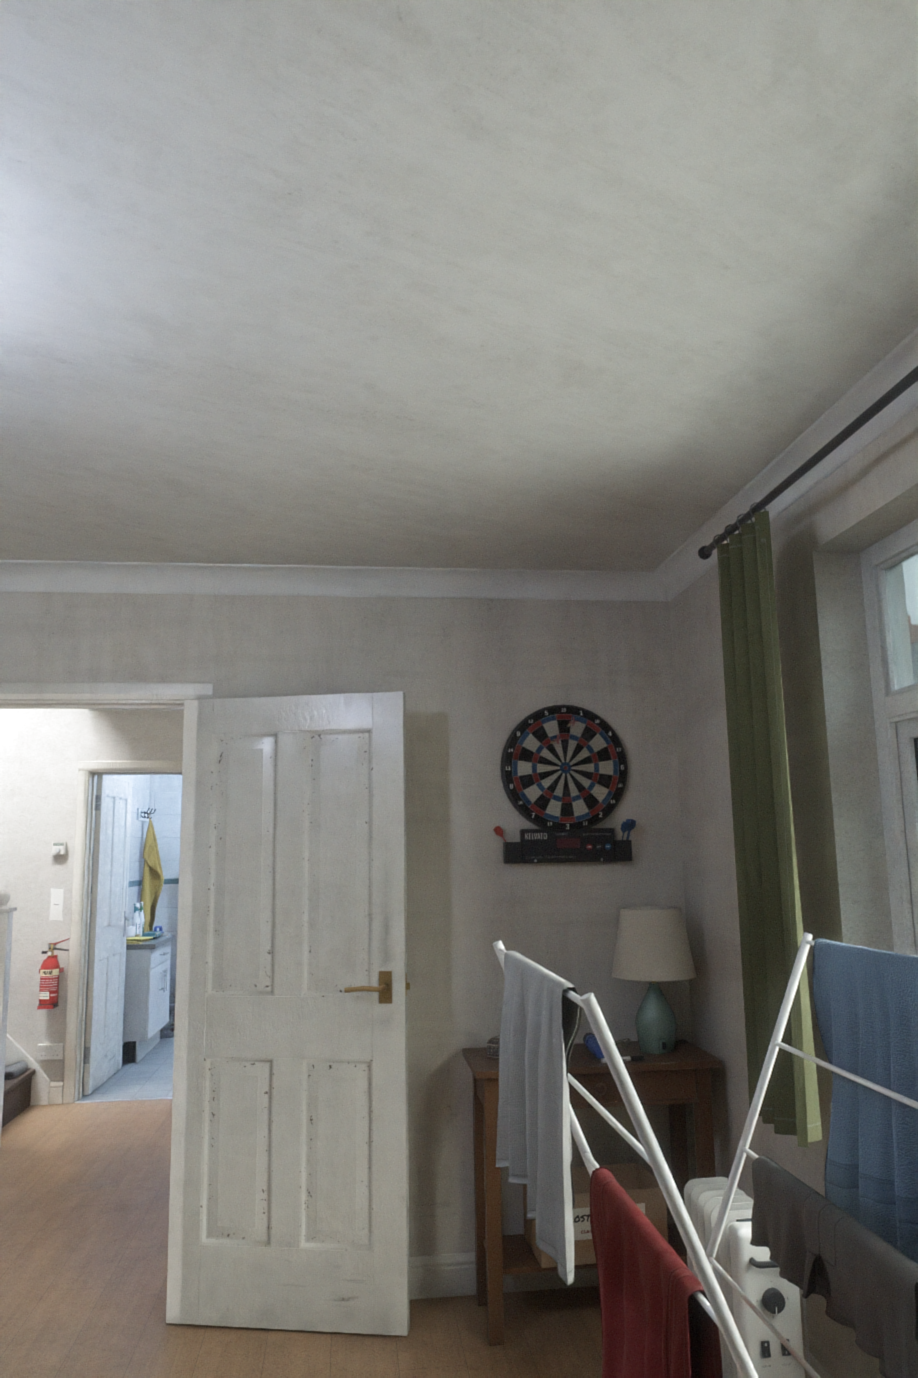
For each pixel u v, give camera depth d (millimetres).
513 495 2779
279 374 2054
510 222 1569
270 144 1386
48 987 5707
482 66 1255
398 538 3142
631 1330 1229
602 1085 2965
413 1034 3284
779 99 1318
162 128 1352
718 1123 3149
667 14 1180
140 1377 2685
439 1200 3206
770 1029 2303
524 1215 3125
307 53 1229
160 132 1359
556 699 3539
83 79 1263
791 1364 2040
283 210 1530
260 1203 3005
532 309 1824
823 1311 2446
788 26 1200
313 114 1331
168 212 1529
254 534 3078
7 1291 3232
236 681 3408
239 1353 2807
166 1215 3901
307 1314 2925
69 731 6080
